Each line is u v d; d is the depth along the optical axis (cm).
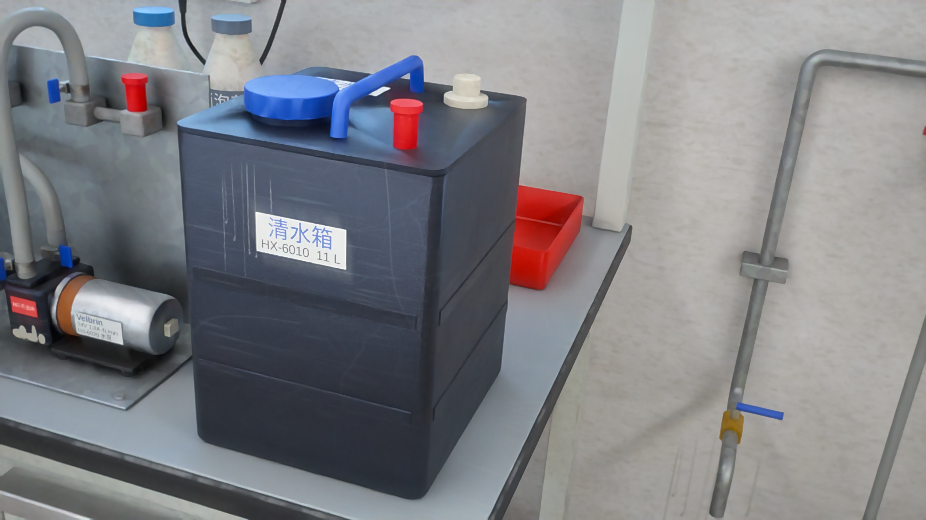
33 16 76.4
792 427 135.1
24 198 80.5
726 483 116.1
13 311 84.0
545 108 129.1
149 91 83.0
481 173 67.6
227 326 69.3
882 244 121.1
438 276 62.6
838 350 128.5
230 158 63.5
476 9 127.0
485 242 72.6
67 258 85.2
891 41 111.8
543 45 125.9
